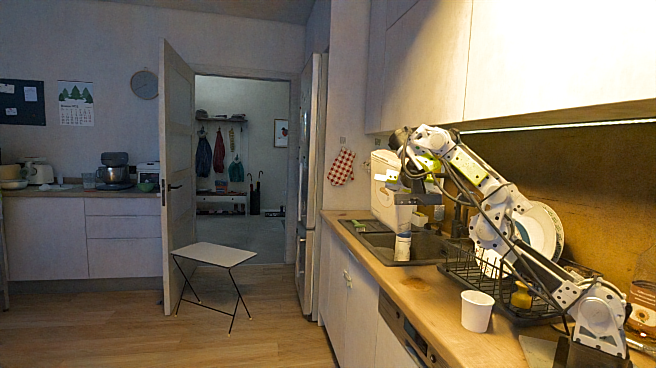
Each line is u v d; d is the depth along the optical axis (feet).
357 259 4.380
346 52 6.785
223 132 18.993
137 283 8.835
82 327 6.906
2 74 8.800
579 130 3.173
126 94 9.622
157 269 8.739
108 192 8.204
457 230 4.656
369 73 6.785
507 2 2.926
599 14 2.095
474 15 3.398
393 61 5.538
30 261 7.979
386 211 3.482
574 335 1.833
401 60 5.217
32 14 8.771
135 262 8.581
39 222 7.911
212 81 18.554
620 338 1.681
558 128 3.409
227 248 7.826
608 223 2.882
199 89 18.452
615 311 1.706
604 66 2.068
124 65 9.501
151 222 8.539
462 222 5.060
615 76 1.999
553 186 3.463
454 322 2.547
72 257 8.199
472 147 4.844
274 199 20.346
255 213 19.423
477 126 4.125
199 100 18.534
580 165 3.160
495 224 2.130
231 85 18.825
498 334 2.390
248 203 20.003
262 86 19.237
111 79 9.472
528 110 2.691
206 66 10.003
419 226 5.750
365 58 6.897
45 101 9.146
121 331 6.859
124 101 9.635
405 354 2.994
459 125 4.113
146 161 10.010
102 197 8.186
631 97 1.907
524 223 3.383
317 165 7.095
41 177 8.689
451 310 2.745
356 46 6.816
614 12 1.999
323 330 7.333
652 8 1.788
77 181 9.579
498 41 3.045
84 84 9.314
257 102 19.298
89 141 9.561
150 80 9.664
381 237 5.216
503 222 2.113
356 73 6.897
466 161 2.256
